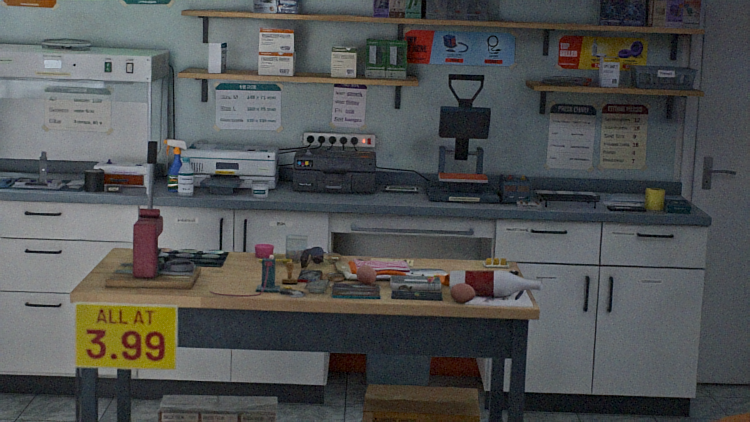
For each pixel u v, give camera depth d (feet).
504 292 13.856
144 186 19.779
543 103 20.784
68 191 19.253
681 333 19.449
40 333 19.445
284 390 19.822
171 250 15.584
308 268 15.078
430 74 20.741
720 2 20.576
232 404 15.419
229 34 20.642
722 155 20.955
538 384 19.571
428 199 19.711
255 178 20.010
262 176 20.048
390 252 21.130
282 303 13.589
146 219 14.113
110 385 19.808
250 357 19.504
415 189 20.309
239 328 13.782
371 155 20.189
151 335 8.906
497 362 15.817
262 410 15.245
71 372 19.539
